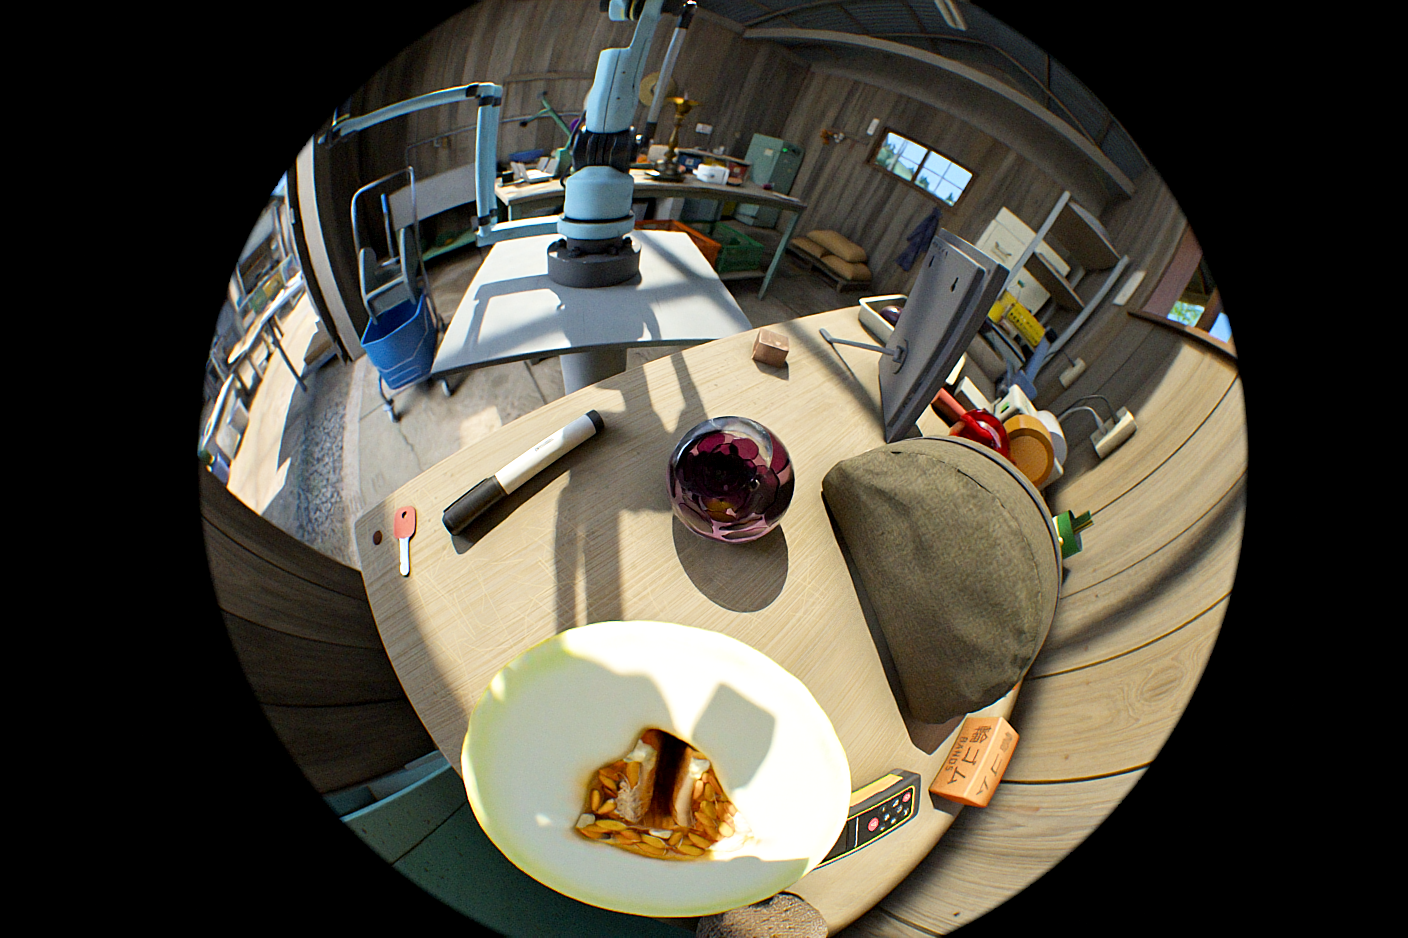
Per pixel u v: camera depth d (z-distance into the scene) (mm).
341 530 529
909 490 160
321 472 549
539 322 323
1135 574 104
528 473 176
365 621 387
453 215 1274
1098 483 270
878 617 195
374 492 675
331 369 744
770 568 203
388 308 623
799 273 2597
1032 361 491
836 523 237
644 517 198
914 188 1883
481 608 134
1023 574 97
